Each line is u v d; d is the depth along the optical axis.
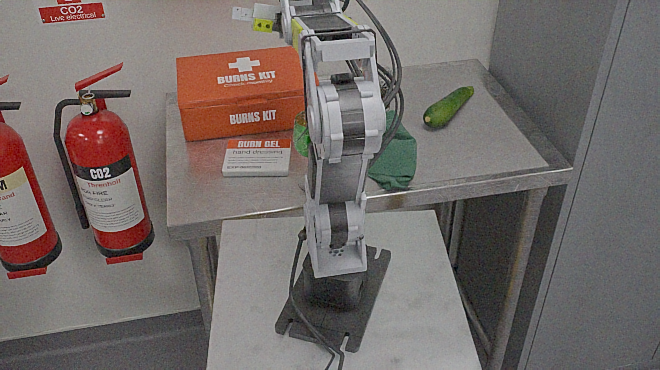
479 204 1.883
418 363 0.884
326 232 0.871
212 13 1.479
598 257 1.550
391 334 0.924
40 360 2.002
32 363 1.993
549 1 1.347
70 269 1.845
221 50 1.538
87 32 1.444
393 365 0.881
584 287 1.611
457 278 1.918
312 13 0.870
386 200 1.214
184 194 1.214
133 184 1.552
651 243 1.561
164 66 1.532
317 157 0.759
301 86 1.340
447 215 1.890
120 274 1.896
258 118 1.354
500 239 1.767
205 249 1.235
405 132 1.330
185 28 1.487
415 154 1.285
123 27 1.455
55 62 1.470
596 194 1.414
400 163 1.261
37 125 1.555
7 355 1.993
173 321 2.056
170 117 1.438
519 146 1.325
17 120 1.536
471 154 1.304
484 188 1.248
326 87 0.694
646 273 1.631
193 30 1.494
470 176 1.245
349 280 0.908
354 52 0.672
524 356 1.743
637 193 1.441
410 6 1.572
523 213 1.374
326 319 0.935
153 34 1.479
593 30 1.207
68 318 1.958
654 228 1.529
